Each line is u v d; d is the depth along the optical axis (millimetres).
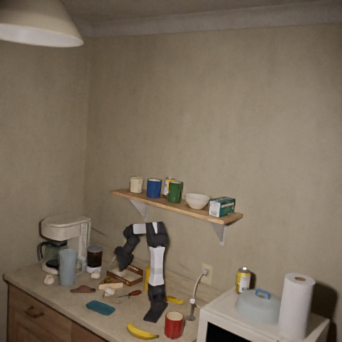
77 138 2549
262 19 1786
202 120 2047
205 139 2046
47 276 2129
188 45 2060
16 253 2329
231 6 1764
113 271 2302
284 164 1799
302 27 1697
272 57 1790
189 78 2074
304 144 1735
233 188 1970
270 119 1821
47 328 2051
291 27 1726
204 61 2009
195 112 2069
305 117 1722
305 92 1713
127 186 2419
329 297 1726
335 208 1678
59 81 2358
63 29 1097
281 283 1858
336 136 1651
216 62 1967
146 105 2270
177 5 1827
